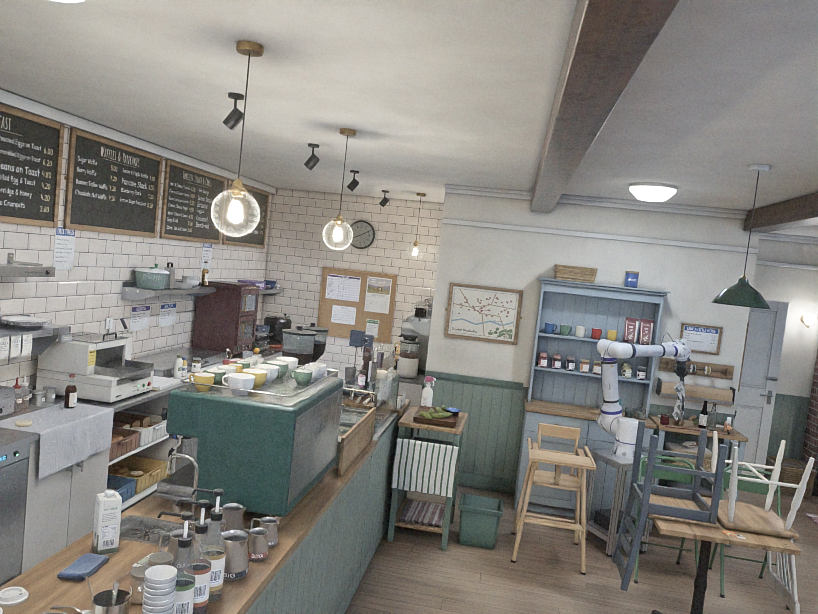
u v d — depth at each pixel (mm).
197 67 2869
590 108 2196
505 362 6053
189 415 2574
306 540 2782
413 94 2937
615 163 4090
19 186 4048
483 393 6099
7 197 3964
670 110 2750
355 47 2363
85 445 3904
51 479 3707
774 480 3899
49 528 3739
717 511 3626
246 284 6655
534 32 2032
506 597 4150
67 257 4573
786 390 7371
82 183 4622
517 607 4040
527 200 5948
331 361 8181
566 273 5671
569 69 1815
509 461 6094
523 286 5992
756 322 7168
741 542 3471
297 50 2472
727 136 3093
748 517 3757
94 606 1735
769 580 3955
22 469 3468
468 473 6155
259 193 7747
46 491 3676
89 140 4643
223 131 4451
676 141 3309
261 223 7913
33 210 4188
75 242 4640
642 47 1586
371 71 2645
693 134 3125
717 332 5750
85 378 4284
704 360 5781
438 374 6140
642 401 5863
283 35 2315
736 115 2719
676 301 5792
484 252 6031
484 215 6014
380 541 4776
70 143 4455
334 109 3411
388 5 1941
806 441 7300
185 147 5433
